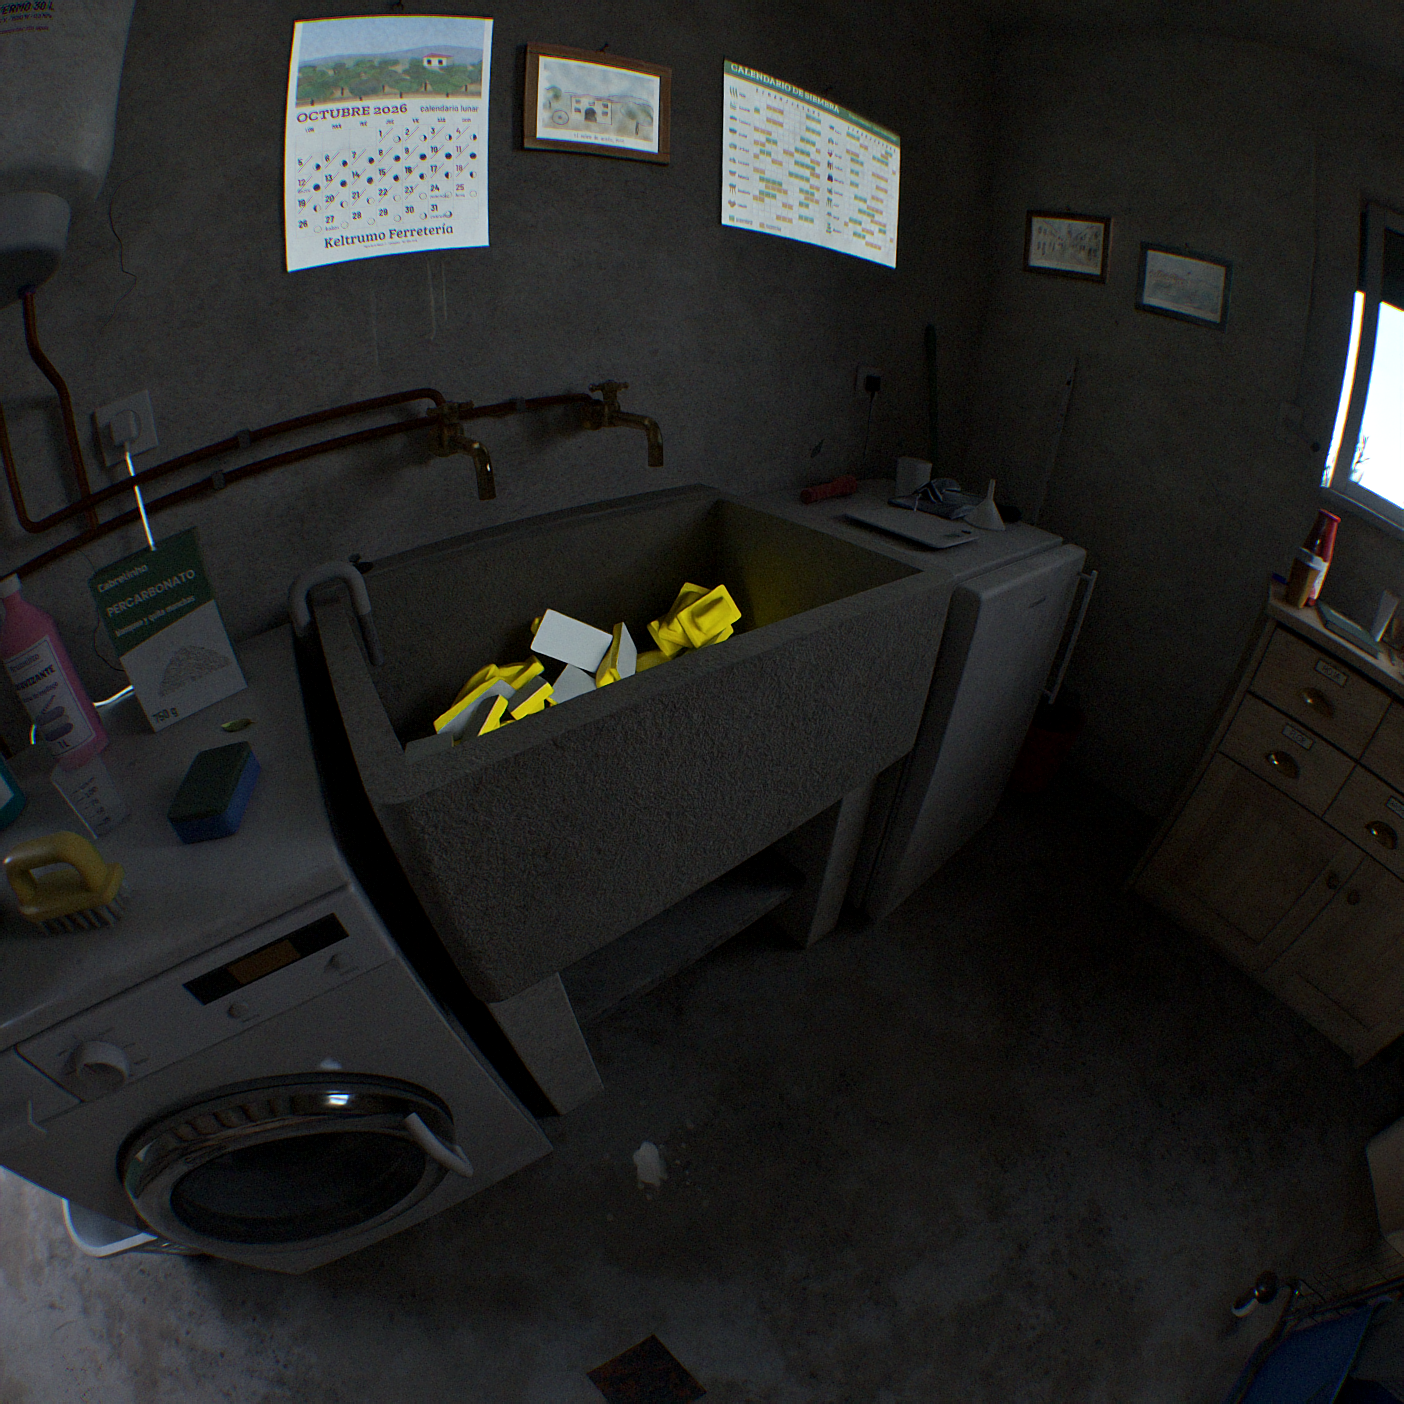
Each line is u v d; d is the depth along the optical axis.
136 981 0.270
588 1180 0.845
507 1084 0.825
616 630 0.967
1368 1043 0.711
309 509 0.681
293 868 0.358
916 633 0.739
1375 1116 0.619
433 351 0.678
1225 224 0.684
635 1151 0.897
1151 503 1.260
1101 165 0.833
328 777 0.521
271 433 0.560
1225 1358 0.359
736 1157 0.893
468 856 0.443
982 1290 0.643
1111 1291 0.576
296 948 0.362
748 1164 0.882
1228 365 0.900
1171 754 1.472
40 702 0.363
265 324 0.498
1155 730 1.497
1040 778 1.640
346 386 0.625
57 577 0.442
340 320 0.565
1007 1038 1.058
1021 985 1.161
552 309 0.749
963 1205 0.784
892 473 1.485
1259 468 0.959
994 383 1.478
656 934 1.033
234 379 0.511
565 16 0.411
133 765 0.437
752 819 0.697
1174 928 1.237
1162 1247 0.614
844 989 1.184
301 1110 0.393
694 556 1.067
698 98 0.622
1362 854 0.733
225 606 0.656
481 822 0.436
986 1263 0.684
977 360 1.473
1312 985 0.871
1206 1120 0.804
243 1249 0.396
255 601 0.687
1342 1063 0.780
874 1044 1.075
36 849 0.232
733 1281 0.702
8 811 0.336
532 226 0.645
